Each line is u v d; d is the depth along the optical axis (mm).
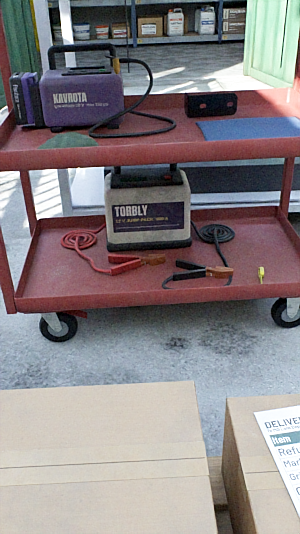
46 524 527
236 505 692
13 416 654
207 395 1146
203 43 5836
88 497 552
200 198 1722
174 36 5706
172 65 4694
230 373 1204
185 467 580
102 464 587
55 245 1485
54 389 693
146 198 1356
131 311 1429
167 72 4412
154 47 5690
